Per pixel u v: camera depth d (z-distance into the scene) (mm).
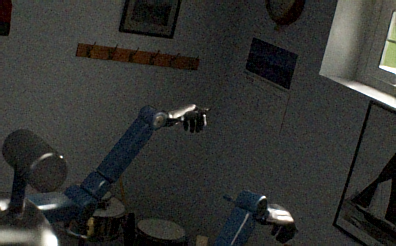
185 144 3735
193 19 3496
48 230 1775
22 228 1723
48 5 3080
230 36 3646
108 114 3433
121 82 3410
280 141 3310
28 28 3068
